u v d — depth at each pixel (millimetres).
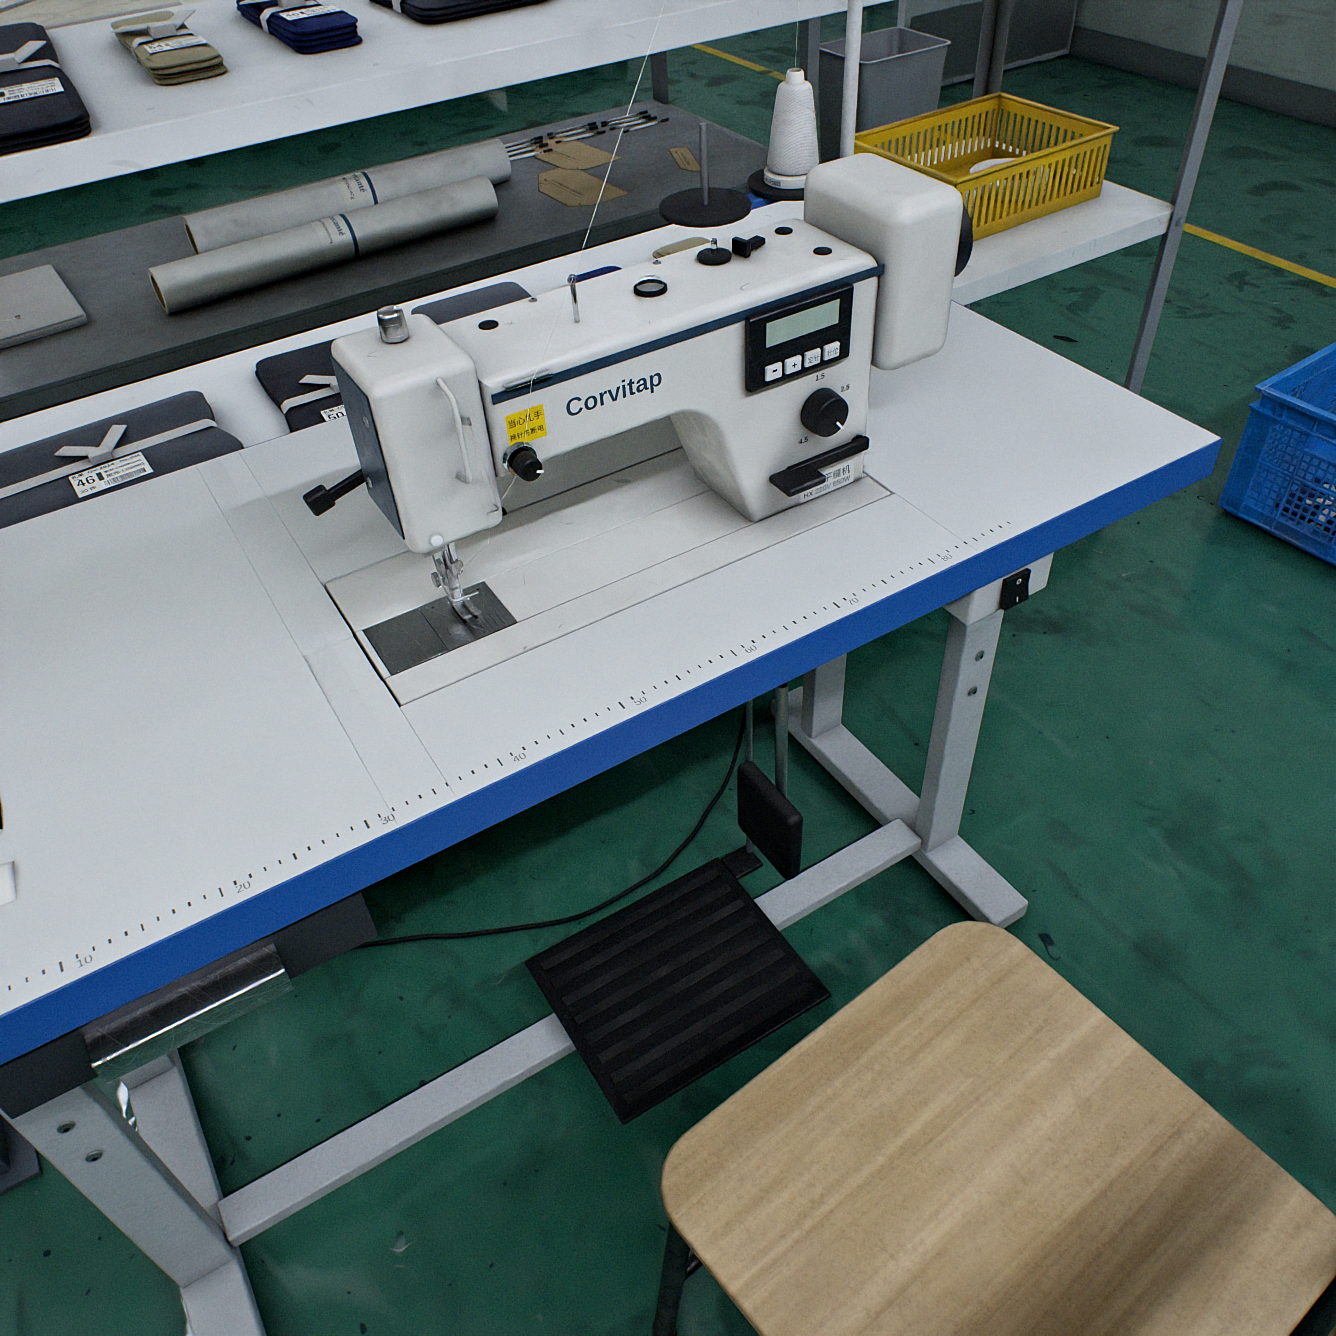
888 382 1142
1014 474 1009
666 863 1637
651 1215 1278
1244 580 2050
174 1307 1230
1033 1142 863
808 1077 912
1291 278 2950
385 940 1563
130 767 795
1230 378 2584
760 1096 902
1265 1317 766
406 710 824
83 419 1457
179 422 1378
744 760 1787
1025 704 1846
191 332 2588
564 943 1433
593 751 804
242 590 941
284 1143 1362
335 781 775
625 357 793
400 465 748
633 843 1675
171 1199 1094
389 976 1528
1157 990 1453
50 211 3806
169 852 736
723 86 4451
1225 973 1466
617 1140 1344
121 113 991
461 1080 1332
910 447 1050
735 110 4217
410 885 1639
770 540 954
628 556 948
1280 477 2073
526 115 4303
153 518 1028
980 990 962
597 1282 1228
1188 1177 838
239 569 963
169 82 1046
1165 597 2026
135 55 1121
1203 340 2724
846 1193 843
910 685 1893
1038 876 1594
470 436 763
